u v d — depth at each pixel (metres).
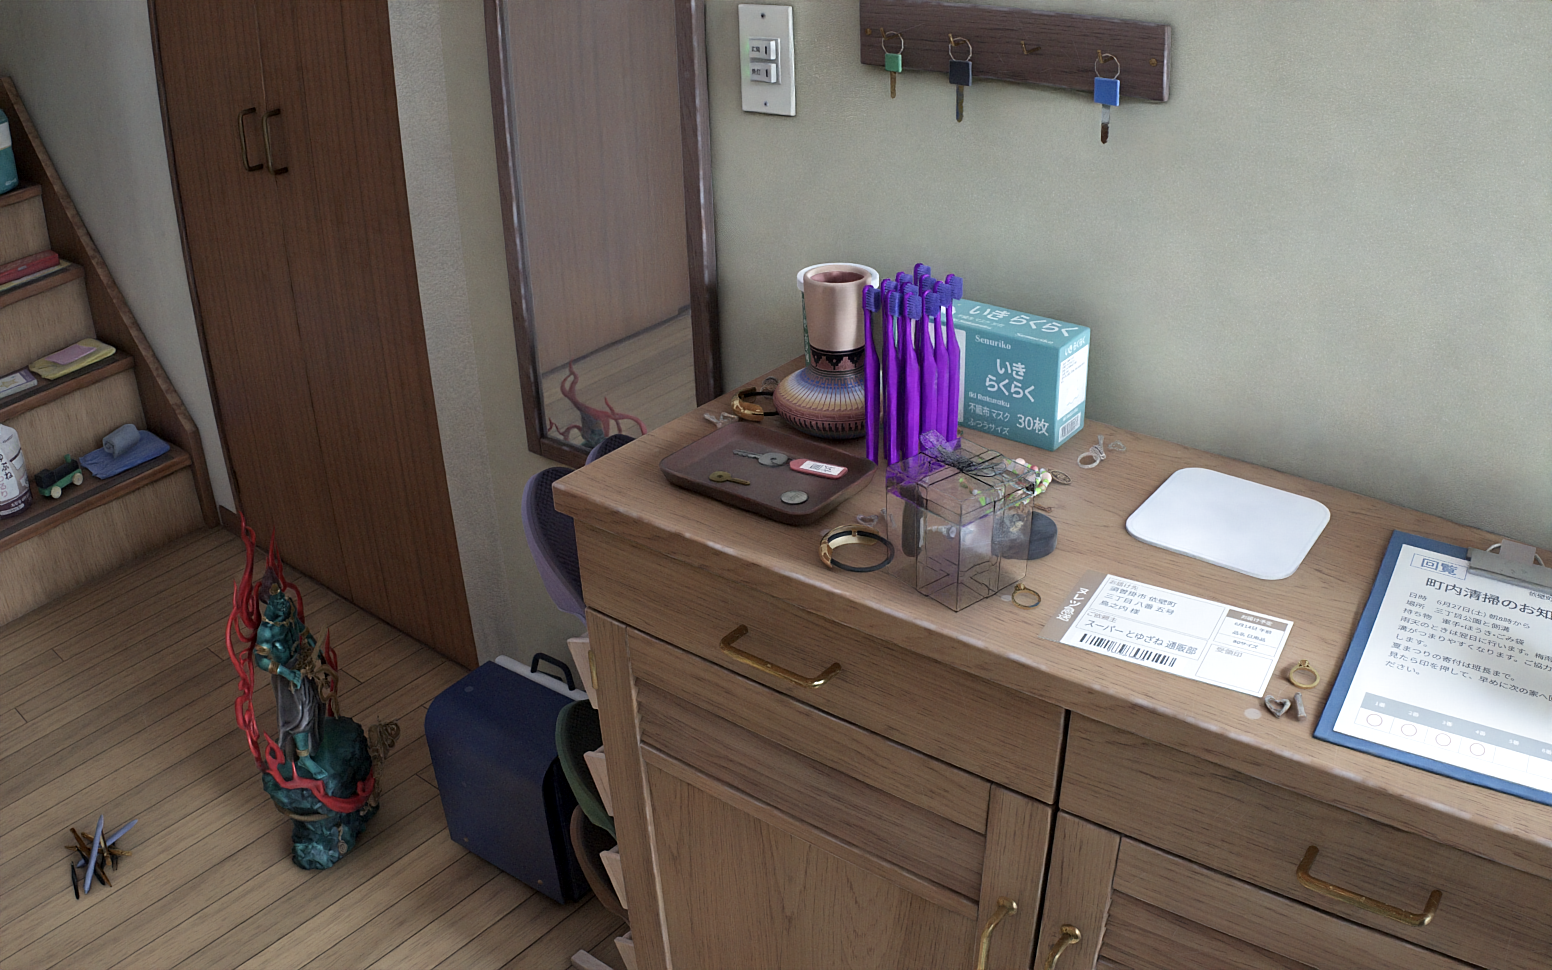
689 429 1.247
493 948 1.759
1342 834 0.779
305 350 2.343
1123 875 0.917
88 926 1.743
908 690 0.985
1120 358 1.200
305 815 1.858
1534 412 0.952
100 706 2.276
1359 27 0.928
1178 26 1.031
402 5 1.659
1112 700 0.851
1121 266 1.161
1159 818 0.875
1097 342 1.209
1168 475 1.130
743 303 1.477
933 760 0.999
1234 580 0.966
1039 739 0.919
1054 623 0.924
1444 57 0.892
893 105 1.248
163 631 2.523
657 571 1.122
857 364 1.199
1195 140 1.065
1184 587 0.961
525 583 1.989
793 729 1.090
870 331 1.105
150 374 2.844
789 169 1.361
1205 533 1.028
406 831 1.988
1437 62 0.897
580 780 1.557
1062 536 1.039
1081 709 0.871
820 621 1.017
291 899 1.834
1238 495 1.084
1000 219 1.224
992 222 1.231
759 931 1.263
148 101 2.444
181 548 2.846
